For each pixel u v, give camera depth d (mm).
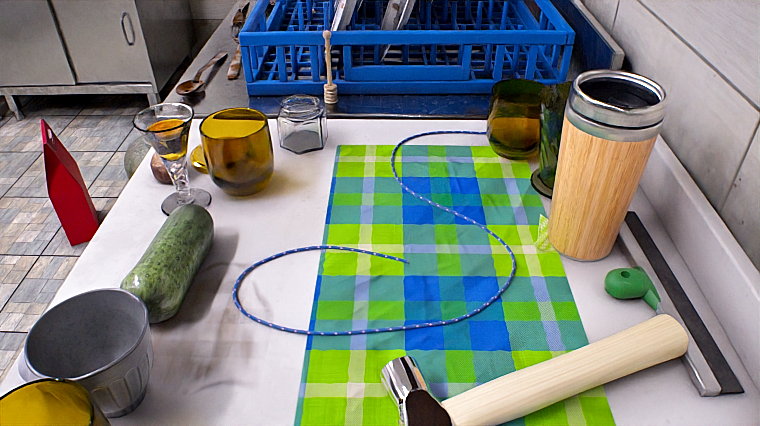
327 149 741
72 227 1852
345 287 539
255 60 887
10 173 2250
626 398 440
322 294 531
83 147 2407
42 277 1767
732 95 541
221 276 552
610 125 465
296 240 595
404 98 858
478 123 795
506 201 646
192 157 711
